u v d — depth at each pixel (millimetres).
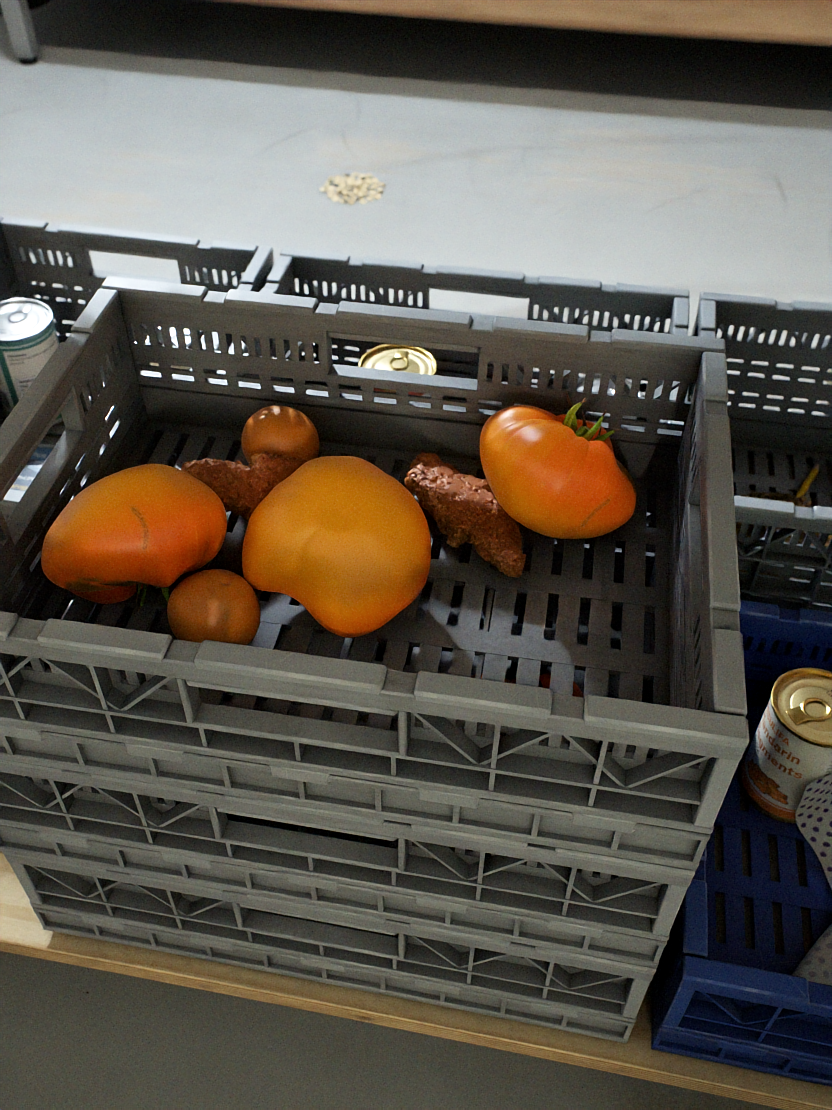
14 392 1070
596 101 2100
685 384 657
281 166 1898
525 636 618
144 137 1974
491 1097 810
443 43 2307
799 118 2045
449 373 1099
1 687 520
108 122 2017
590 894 562
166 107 2067
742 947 717
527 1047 686
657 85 2154
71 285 1112
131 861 632
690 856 516
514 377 676
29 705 532
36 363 1053
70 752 550
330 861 597
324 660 467
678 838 507
